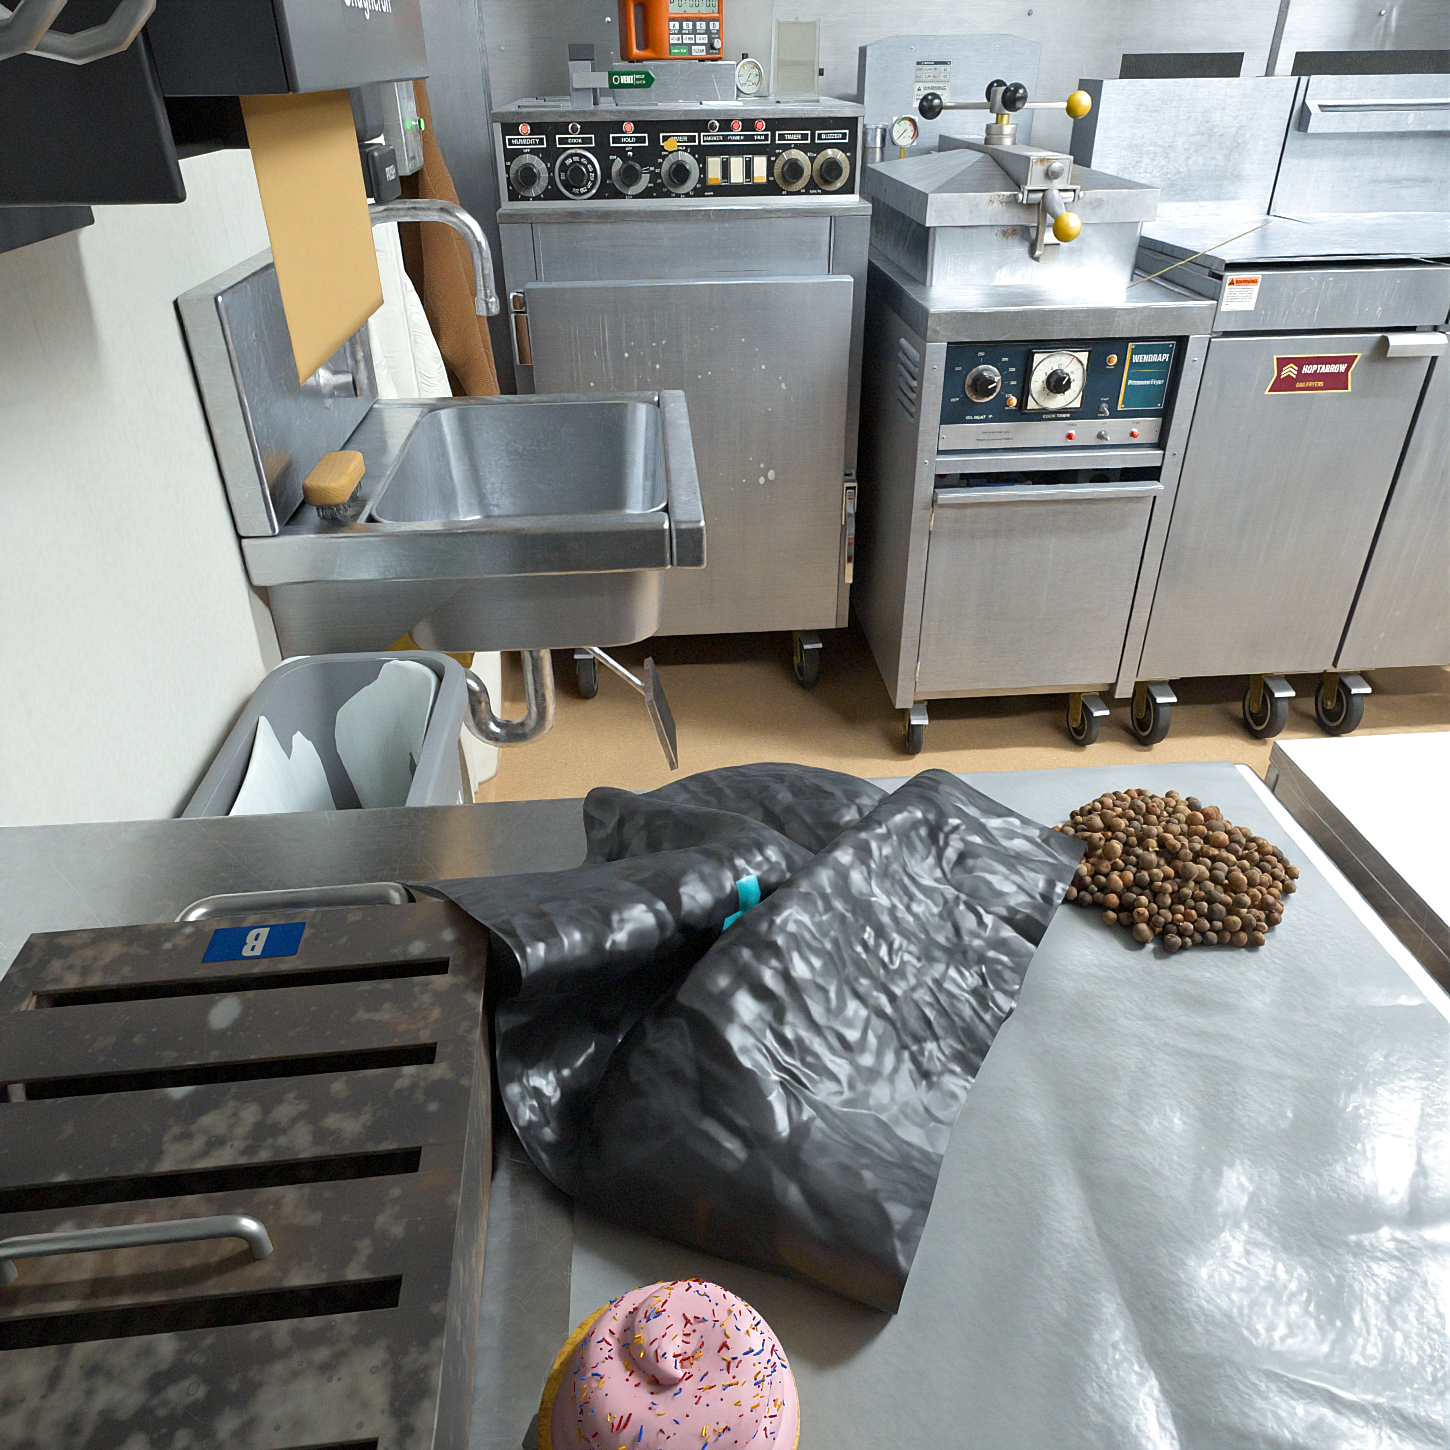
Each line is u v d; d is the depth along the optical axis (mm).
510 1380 294
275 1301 309
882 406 2047
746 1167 314
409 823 508
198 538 821
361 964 351
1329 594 2008
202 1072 379
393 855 488
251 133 444
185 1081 376
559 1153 343
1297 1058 383
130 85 384
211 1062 317
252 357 853
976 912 413
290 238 487
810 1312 307
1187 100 2119
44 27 211
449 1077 311
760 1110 326
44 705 605
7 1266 258
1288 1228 328
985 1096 369
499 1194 342
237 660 886
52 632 617
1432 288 1726
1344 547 1959
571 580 970
